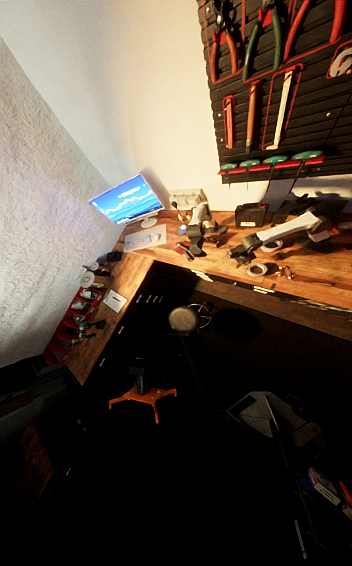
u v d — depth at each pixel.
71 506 2.021
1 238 0.827
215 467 1.397
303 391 1.243
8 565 2.291
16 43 0.528
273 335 1.429
